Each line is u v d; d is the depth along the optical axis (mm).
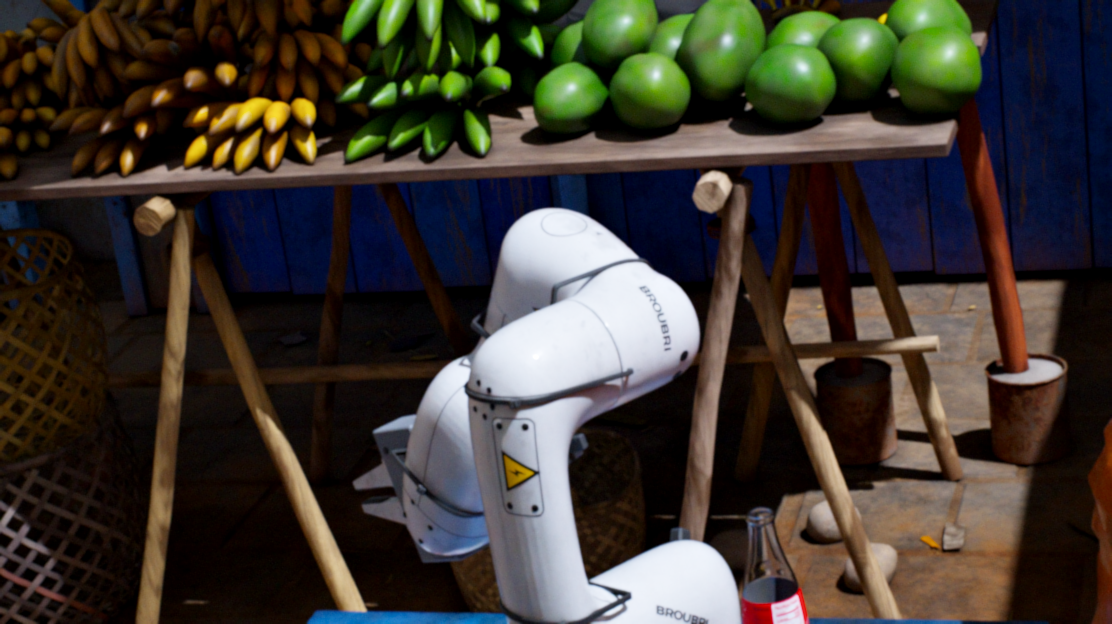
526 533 1464
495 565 1507
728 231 3268
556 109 3351
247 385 3663
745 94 3317
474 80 3451
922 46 3191
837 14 3926
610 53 3371
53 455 3949
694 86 3358
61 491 3959
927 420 4193
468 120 3416
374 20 3557
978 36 3654
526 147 3388
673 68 3315
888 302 4139
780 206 5265
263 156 3464
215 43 3486
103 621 4095
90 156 3579
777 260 4102
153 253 5725
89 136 3824
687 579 1551
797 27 3404
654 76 3292
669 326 1498
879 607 3456
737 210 3249
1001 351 4238
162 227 3472
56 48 3950
